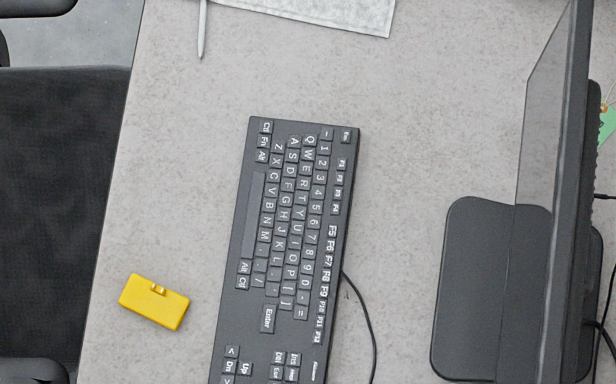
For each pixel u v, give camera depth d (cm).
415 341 160.3
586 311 159.6
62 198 193.2
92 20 248.6
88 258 191.0
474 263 161.0
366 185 165.0
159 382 159.0
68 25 248.4
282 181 163.2
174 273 162.3
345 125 166.8
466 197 163.0
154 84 168.1
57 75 196.8
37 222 192.3
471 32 169.8
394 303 161.4
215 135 166.5
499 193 164.7
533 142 143.9
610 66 168.8
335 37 169.6
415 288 161.9
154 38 169.6
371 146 166.2
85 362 159.6
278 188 163.0
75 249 191.4
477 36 169.7
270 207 162.5
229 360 158.1
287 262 160.6
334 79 168.3
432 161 165.7
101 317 160.9
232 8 170.5
